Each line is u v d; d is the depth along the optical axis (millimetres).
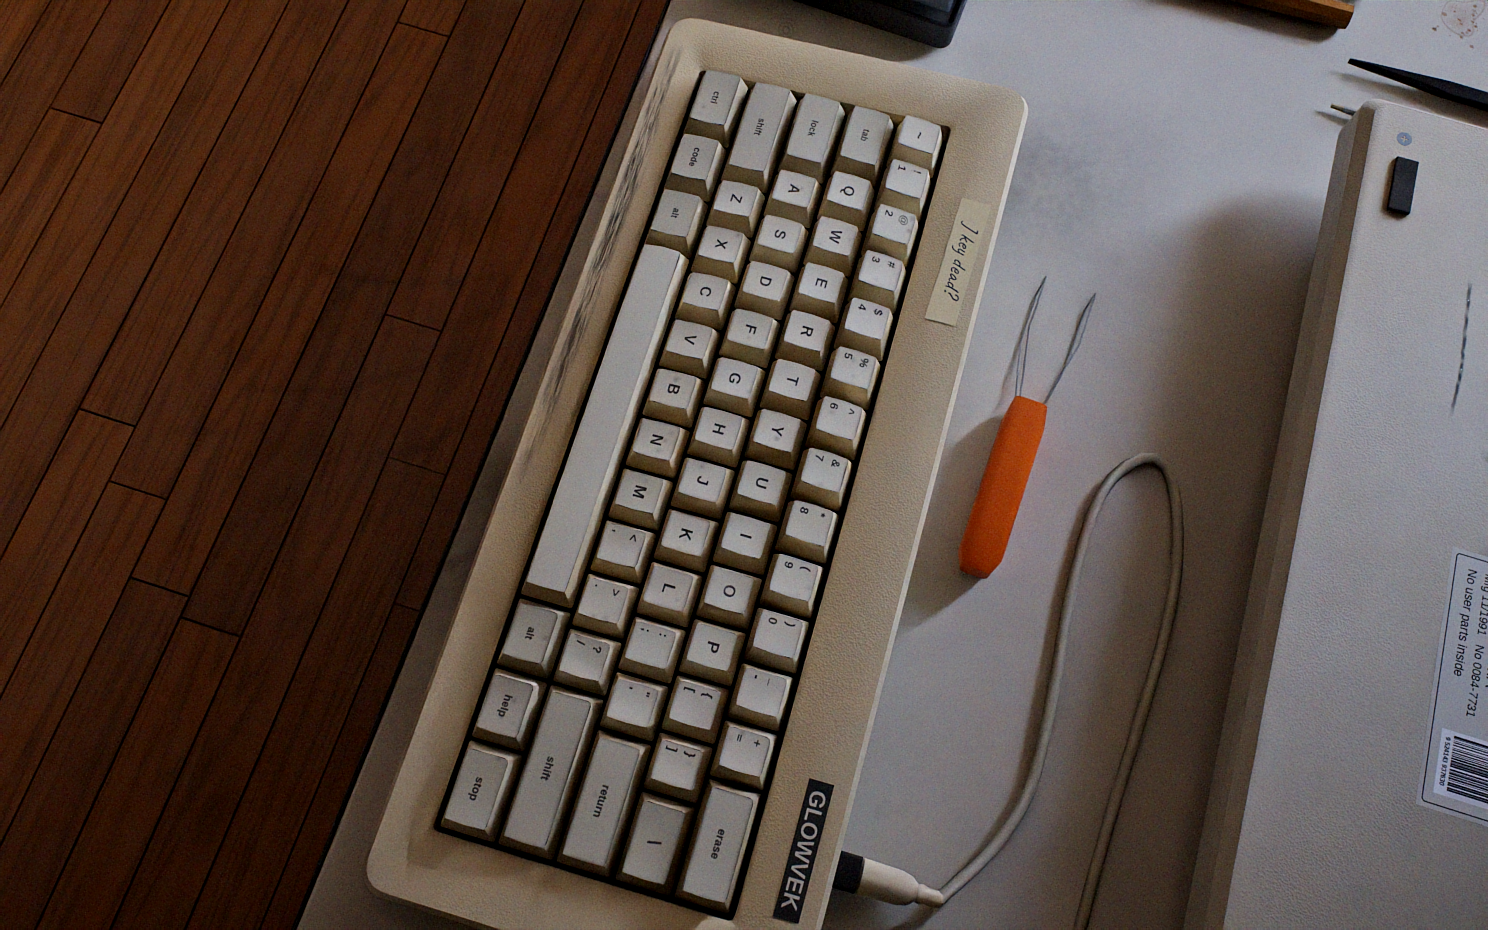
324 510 1219
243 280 1291
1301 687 406
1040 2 536
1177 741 442
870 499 432
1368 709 404
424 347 1274
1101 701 446
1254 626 422
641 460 436
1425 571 419
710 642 413
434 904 394
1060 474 471
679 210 462
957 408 478
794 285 472
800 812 399
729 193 465
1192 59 529
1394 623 413
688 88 487
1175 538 461
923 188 465
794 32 528
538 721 420
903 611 454
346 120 1352
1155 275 498
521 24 1395
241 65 1369
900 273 454
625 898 392
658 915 391
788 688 413
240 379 1258
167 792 1136
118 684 1164
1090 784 437
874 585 422
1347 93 526
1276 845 391
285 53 1375
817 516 425
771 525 429
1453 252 456
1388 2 541
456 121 1355
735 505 435
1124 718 444
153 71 1364
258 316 1279
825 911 393
